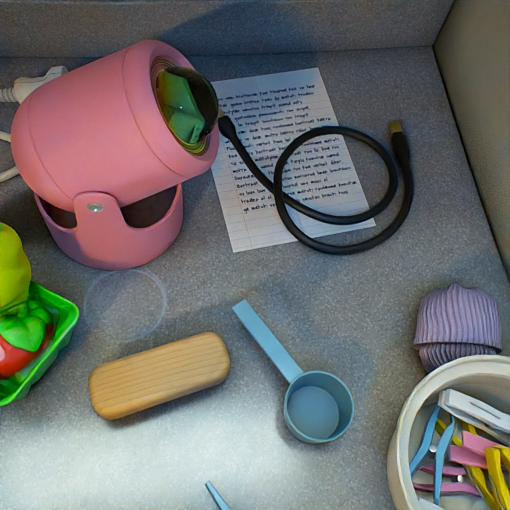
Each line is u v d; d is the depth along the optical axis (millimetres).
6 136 507
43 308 405
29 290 407
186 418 426
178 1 517
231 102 553
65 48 545
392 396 447
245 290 473
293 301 473
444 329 429
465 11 548
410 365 459
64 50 547
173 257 480
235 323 460
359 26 567
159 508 401
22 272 375
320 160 534
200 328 456
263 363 449
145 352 410
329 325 467
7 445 409
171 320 457
